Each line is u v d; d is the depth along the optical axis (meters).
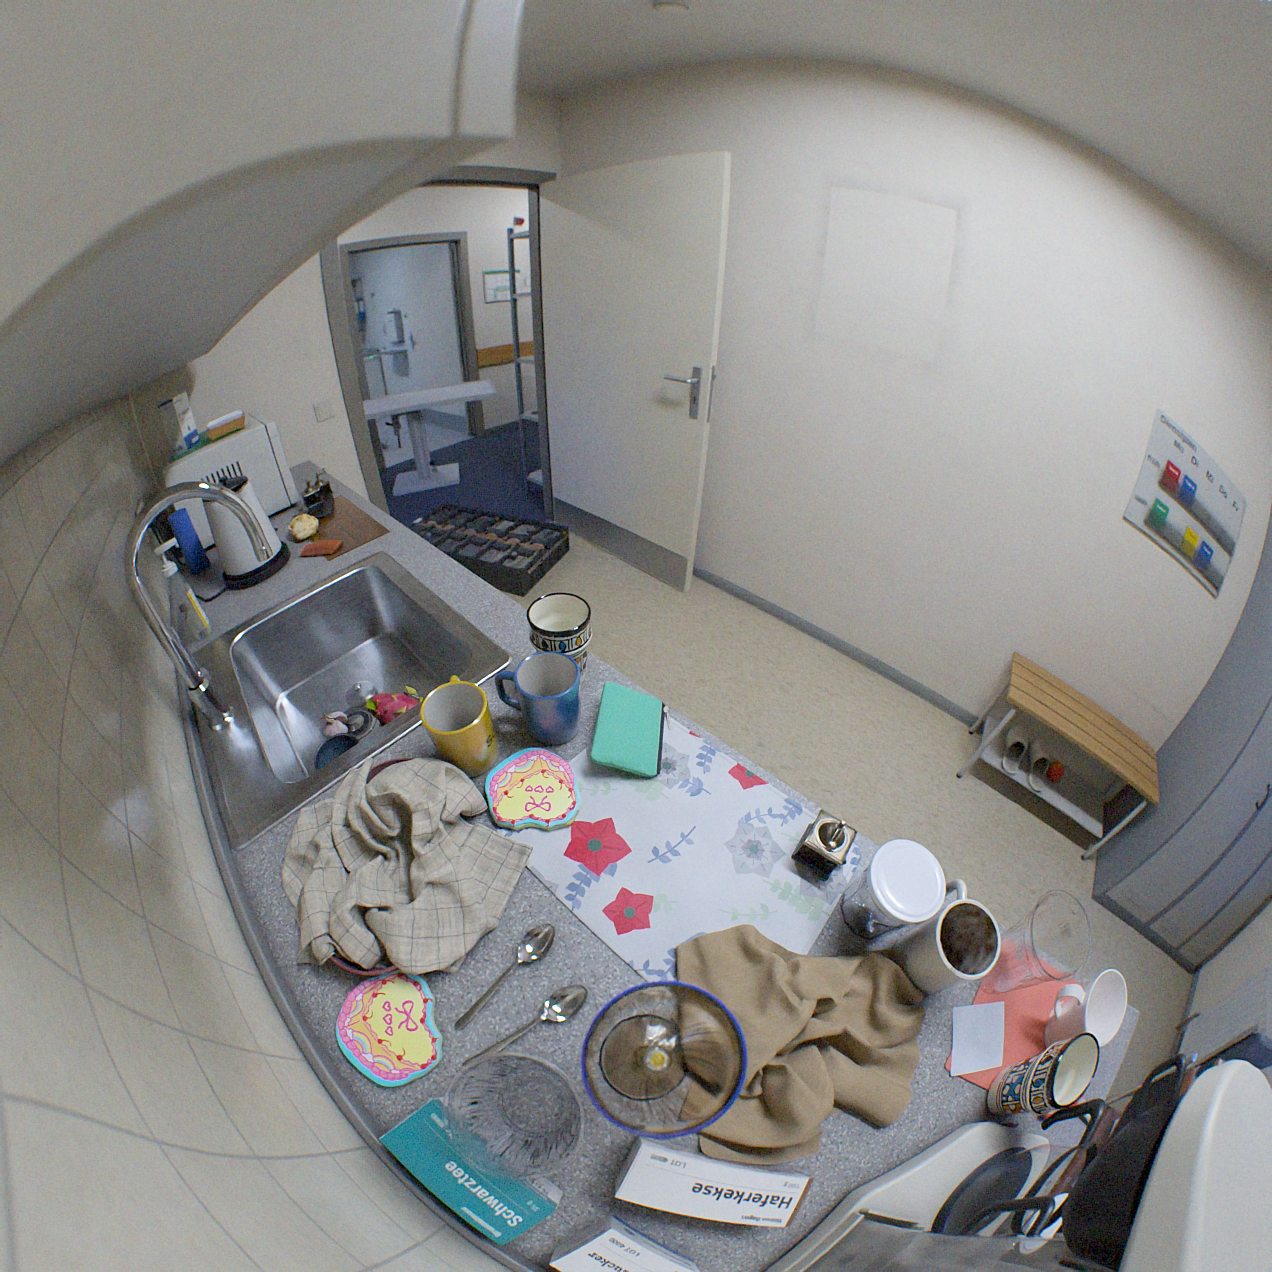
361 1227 0.099
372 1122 0.245
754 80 0.800
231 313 0.277
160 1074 0.088
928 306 1.070
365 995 0.338
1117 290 0.498
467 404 4.225
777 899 0.433
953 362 1.122
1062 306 0.724
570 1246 0.165
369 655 0.942
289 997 0.316
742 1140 0.249
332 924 0.346
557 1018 0.344
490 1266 0.127
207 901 0.317
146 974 0.153
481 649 0.708
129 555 0.373
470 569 2.354
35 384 0.052
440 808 0.441
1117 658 1.093
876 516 1.624
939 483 1.379
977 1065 0.263
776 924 0.413
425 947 0.360
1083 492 0.993
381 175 0.078
